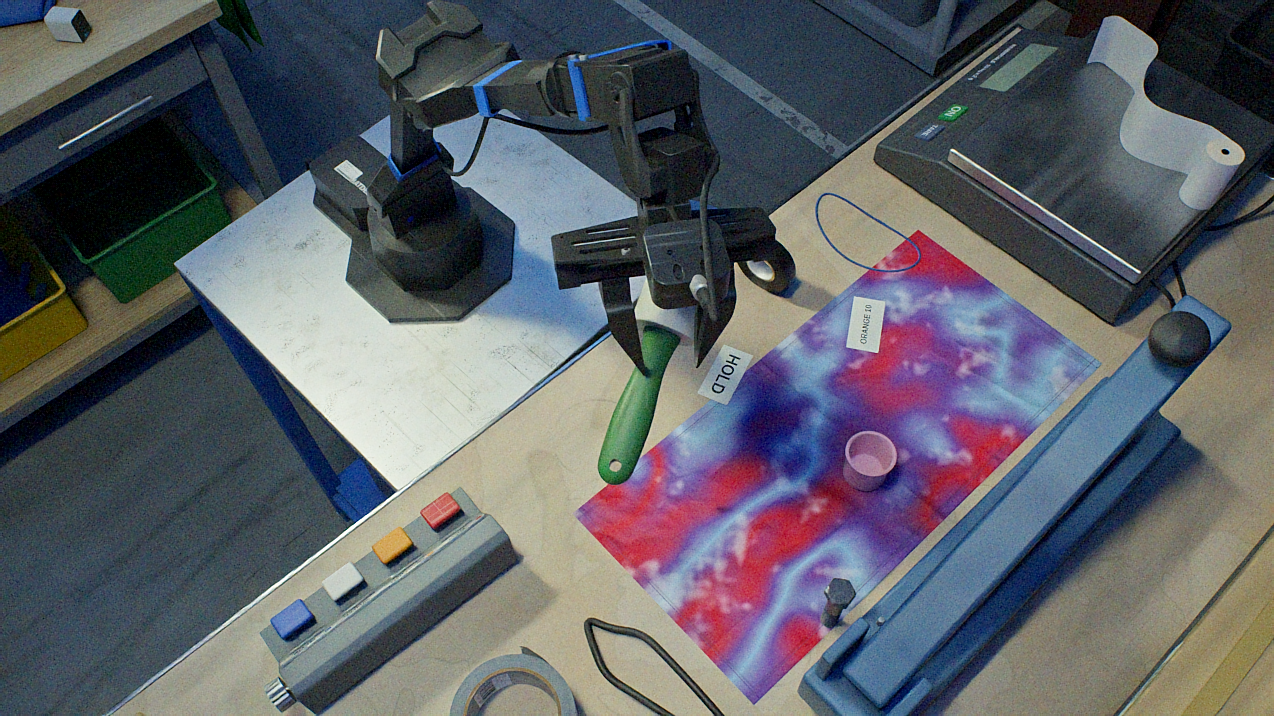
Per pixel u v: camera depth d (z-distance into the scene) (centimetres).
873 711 86.5
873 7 268.9
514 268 127.0
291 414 161.5
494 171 135.7
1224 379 109.1
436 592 93.8
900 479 104.4
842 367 111.7
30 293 212.3
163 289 211.7
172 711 94.8
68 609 196.5
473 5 285.9
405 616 92.7
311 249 130.0
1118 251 106.3
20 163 164.7
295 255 129.5
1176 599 96.7
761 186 246.3
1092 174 112.0
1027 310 114.7
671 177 64.4
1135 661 93.8
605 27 278.8
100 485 210.5
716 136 255.6
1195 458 104.4
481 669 91.4
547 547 102.1
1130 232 107.6
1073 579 98.2
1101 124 115.9
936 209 123.1
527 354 120.2
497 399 117.1
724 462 106.2
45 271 215.3
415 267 120.7
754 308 116.4
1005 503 83.4
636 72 62.5
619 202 132.0
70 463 213.5
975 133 115.9
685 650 96.1
